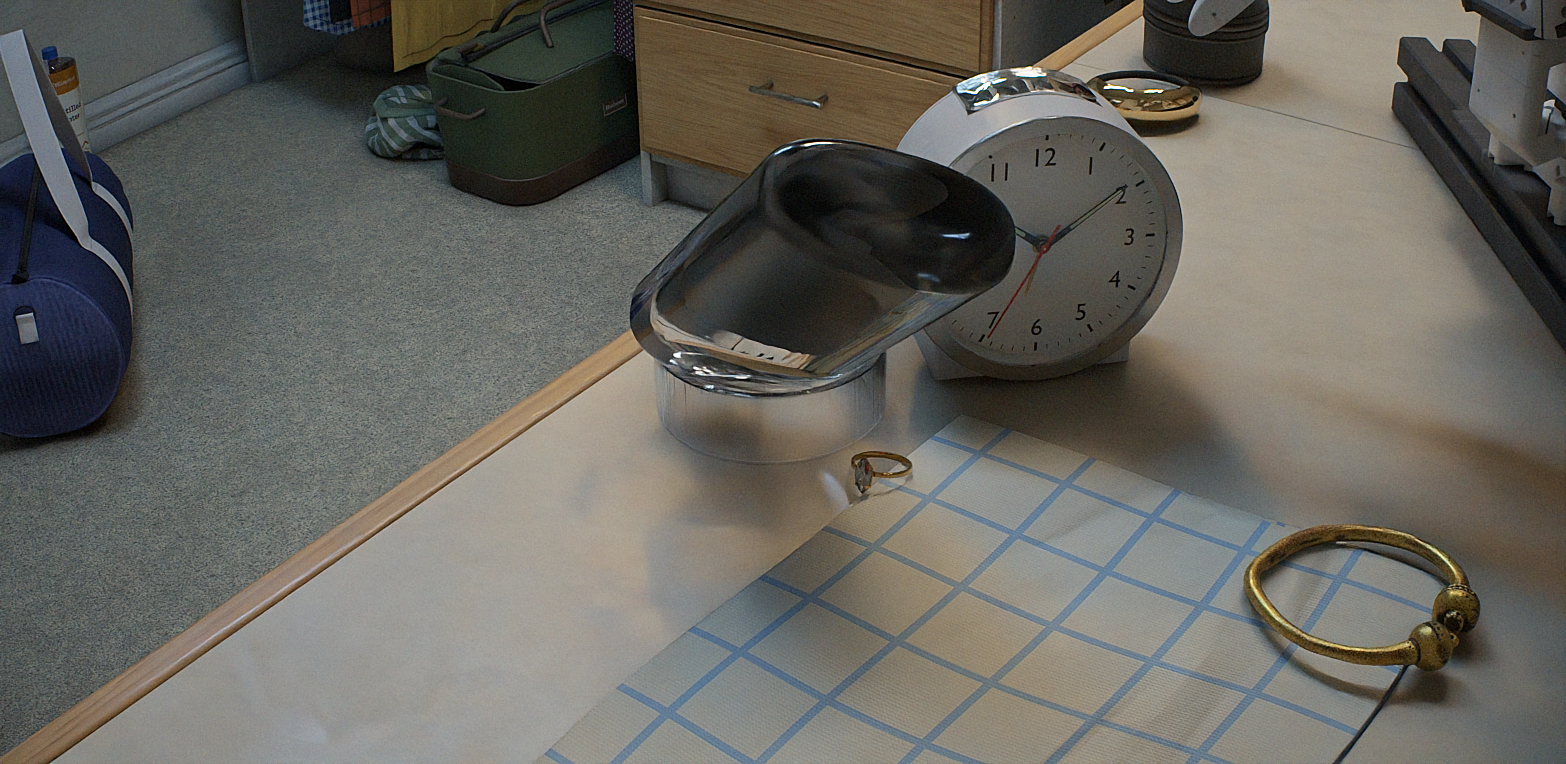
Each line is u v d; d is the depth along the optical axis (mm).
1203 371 631
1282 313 667
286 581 533
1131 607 513
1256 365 634
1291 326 659
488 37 2866
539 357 2451
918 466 579
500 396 2364
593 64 2841
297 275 2683
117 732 472
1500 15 608
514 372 2417
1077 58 907
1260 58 878
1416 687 479
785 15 2509
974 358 618
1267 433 595
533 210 2857
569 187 2911
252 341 2508
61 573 2026
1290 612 508
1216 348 645
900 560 535
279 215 2872
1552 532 539
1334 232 727
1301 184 769
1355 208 748
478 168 2870
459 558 543
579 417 613
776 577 529
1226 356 640
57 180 2252
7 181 2430
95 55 3090
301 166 3043
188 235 2820
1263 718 469
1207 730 466
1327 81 878
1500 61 622
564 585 531
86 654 1895
